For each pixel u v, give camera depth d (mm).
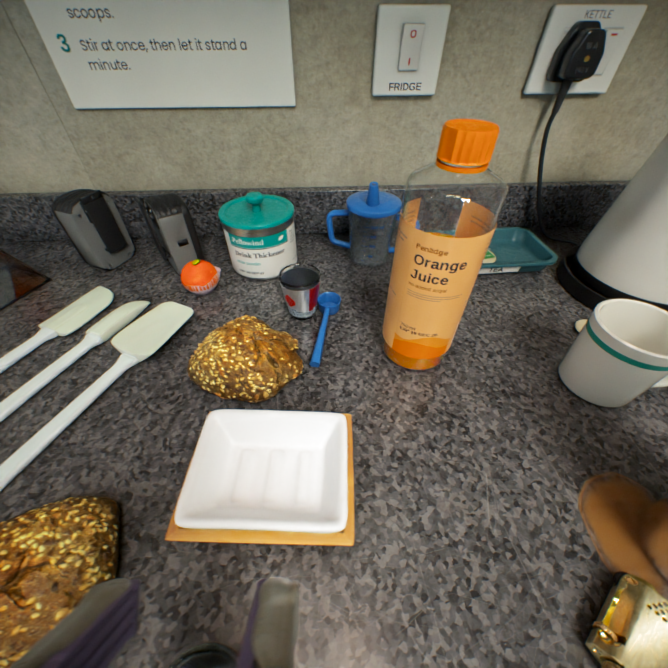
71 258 517
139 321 387
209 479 238
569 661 197
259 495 243
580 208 566
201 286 427
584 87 449
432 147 502
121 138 471
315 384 342
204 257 519
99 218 444
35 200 507
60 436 301
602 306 307
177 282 471
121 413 318
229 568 230
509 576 226
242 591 220
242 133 475
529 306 433
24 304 436
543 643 202
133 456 287
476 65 434
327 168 515
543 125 489
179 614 212
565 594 219
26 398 324
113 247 474
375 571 228
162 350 377
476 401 328
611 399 309
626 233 382
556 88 448
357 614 212
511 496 264
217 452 252
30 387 329
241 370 312
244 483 246
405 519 252
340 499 217
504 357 369
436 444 295
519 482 271
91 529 221
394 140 492
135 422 311
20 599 189
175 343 385
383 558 234
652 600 201
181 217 425
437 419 313
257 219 429
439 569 229
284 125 471
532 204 556
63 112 445
